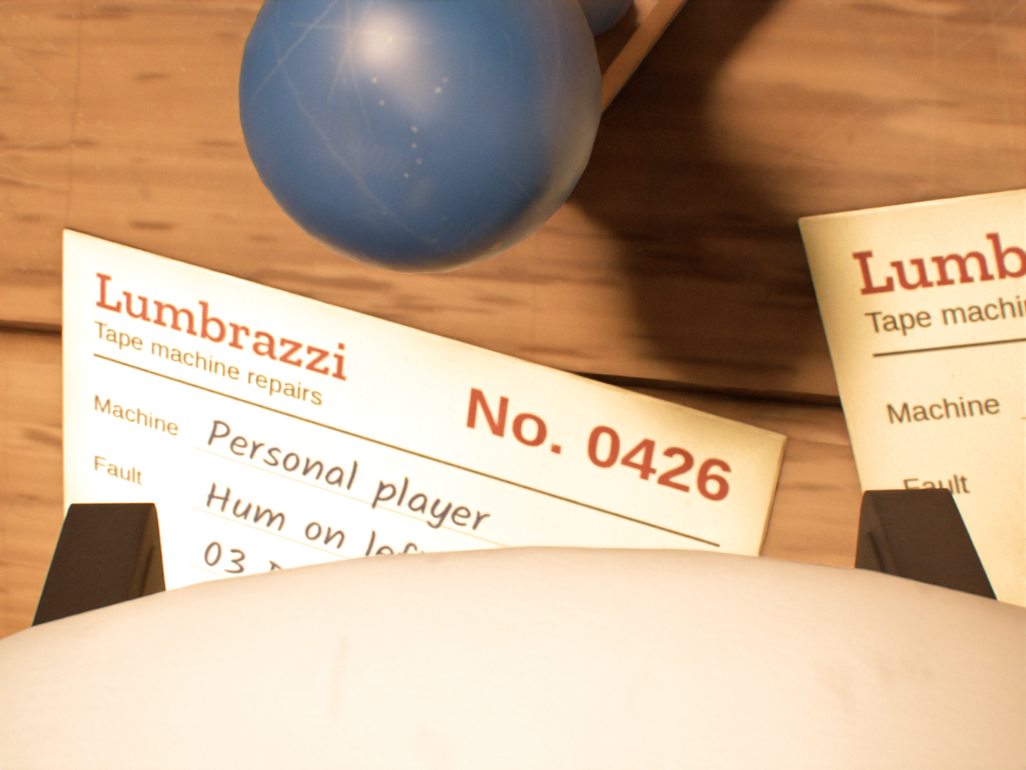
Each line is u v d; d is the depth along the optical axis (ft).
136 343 0.918
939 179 0.746
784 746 0.171
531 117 0.549
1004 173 0.735
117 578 0.290
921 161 0.745
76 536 0.300
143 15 0.838
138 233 0.893
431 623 0.191
